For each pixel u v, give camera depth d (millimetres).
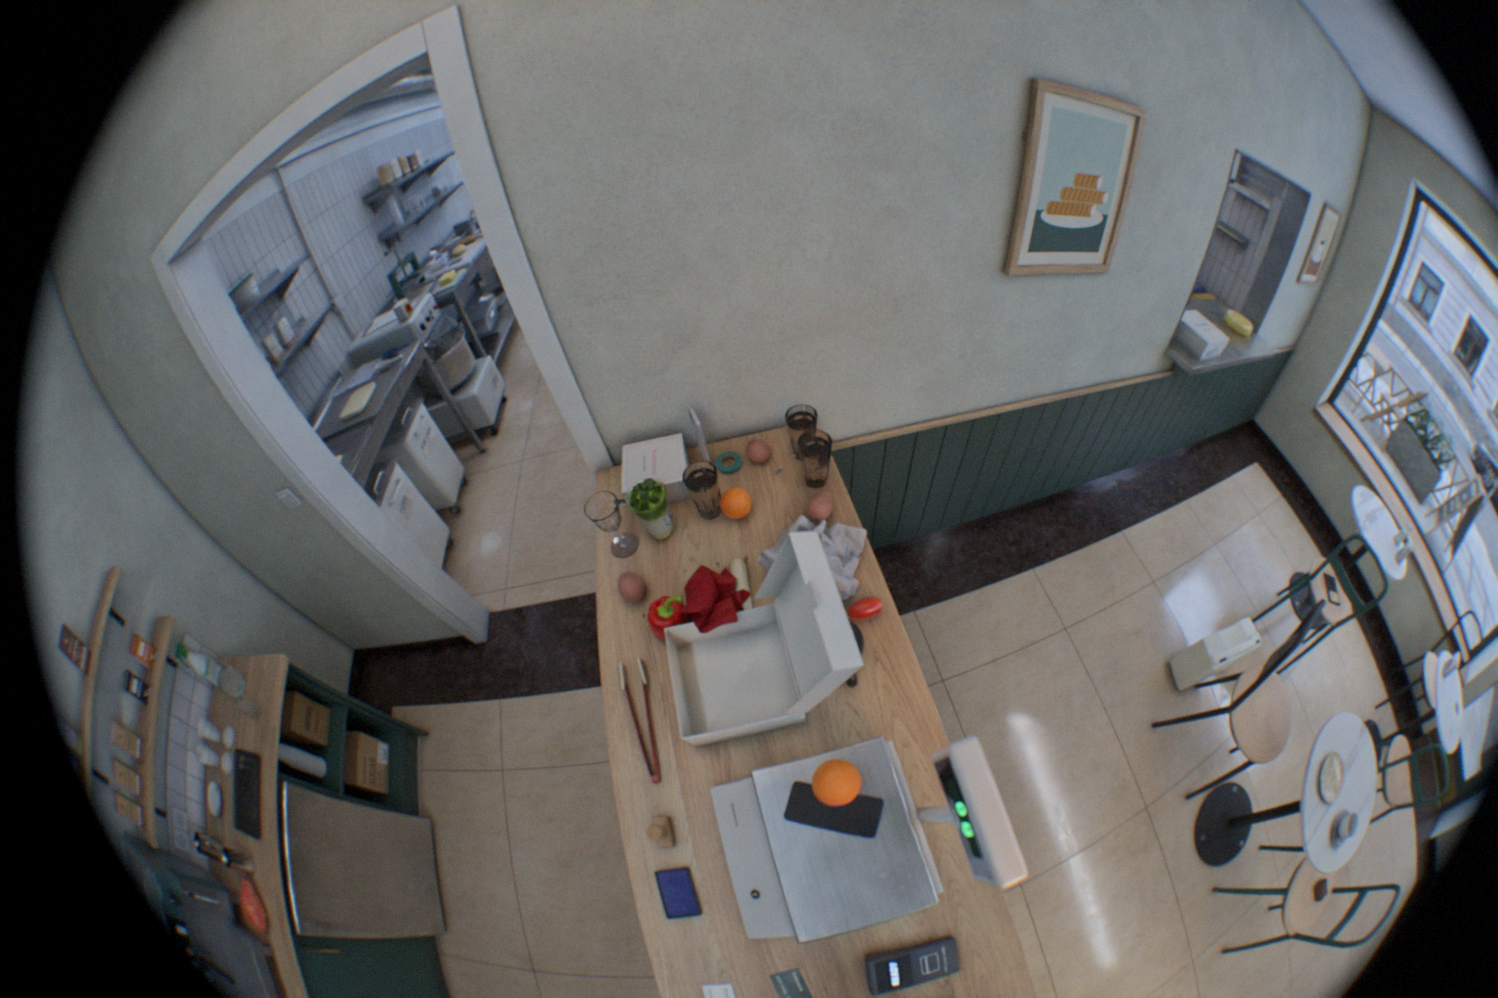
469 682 1733
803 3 566
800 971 498
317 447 1028
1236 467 2226
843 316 1133
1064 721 1504
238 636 944
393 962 568
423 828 1175
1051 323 1303
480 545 2241
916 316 1182
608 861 1270
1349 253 1153
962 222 994
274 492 940
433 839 1217
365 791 1173
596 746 1579
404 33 370
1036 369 1446
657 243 882
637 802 724
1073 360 1457
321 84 345
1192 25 522
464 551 2218
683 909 578
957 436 1585
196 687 604
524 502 2424
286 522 1038
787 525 1127
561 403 1089
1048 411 1617
